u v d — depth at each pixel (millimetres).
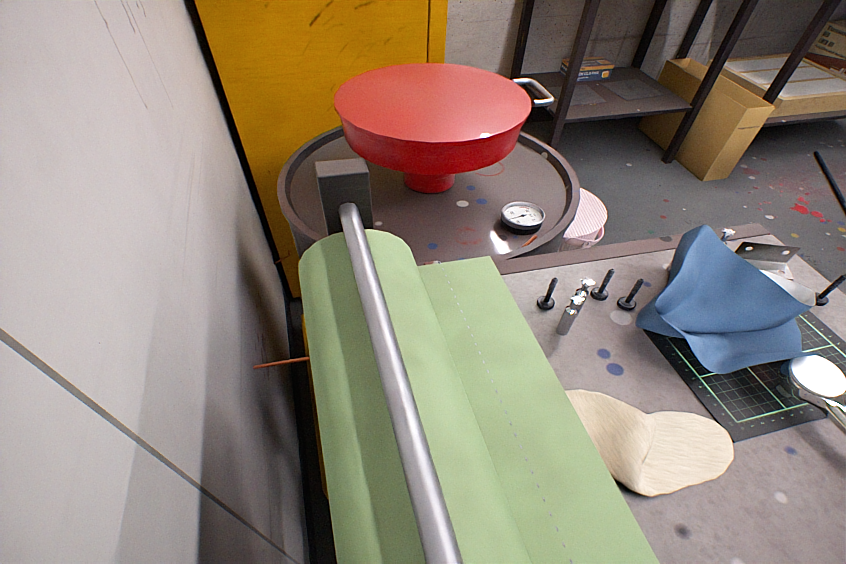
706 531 350
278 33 937
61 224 311
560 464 335
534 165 854
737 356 449
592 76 2251
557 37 2237
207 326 597
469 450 288
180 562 384
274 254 1501
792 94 2143
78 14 404
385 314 317
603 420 406
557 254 561
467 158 635
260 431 778
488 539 249
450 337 412
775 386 436
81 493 274
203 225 680
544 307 496
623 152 2388
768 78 2265
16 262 258
